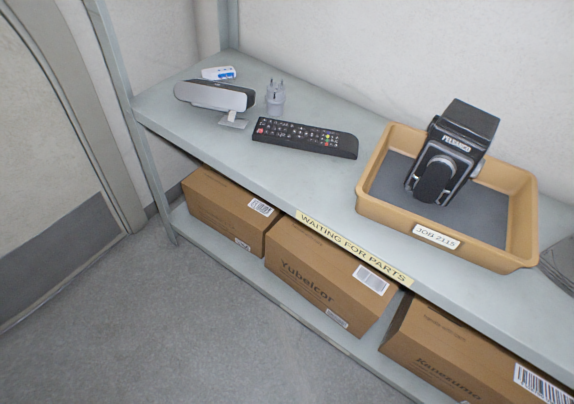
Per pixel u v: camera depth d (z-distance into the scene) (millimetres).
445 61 557
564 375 409
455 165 460
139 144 716
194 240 916
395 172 578
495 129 441
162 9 746
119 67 603
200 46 885
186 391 798
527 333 422
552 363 407
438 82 587
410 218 459
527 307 445
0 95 583
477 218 529
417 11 533
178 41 832
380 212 489
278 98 626
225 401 792
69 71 635
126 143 863
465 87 564
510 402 594
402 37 574
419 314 679
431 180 481
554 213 560
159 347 856
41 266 825
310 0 629
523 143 563
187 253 1032
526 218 490
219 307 936
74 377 794
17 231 727
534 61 485
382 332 800
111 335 862
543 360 412
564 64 472
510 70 508
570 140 522
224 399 795
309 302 831
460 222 521
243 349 872
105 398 772
